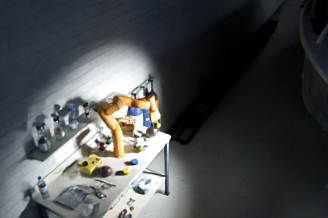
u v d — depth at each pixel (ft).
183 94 15.863
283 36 25.962
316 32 8.003
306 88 10.808
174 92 14.779
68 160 9.144
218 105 17.363
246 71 20.752
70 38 7.948
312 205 11.688
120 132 9.123
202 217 11.273
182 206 11.680
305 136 15.070
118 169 9.194
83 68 8.696
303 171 13.143
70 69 8.259
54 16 7.307
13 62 6.688
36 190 8.315
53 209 8.020
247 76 20.169
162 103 13.938
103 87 9.756
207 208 11.599
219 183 12.613
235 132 15.354
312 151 14.176
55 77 7.870
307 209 11.540
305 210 11.503
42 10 6.967
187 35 14.261
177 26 13.108
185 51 14.569
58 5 7.320
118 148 9.418
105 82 9.775
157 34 11.811
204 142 14.736
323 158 13.792
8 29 6.372
